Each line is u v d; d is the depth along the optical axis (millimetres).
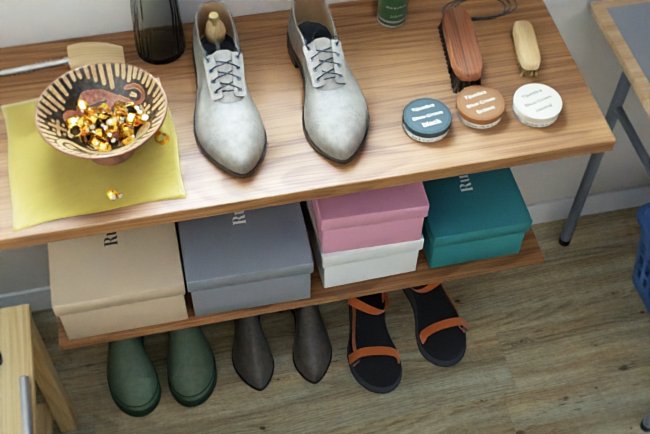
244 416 2081
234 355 2129
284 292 1758
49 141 1361
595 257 2349
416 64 1595
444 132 1487
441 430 2073
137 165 1452
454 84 1557
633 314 2257
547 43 1632
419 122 1488
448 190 1811
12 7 1538
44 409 1982
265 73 1574
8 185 1425
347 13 1663
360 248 1728
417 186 1676
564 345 2203
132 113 1421
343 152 1439
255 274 1681
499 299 2271
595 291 2291
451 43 1560
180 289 1667
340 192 1456
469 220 1771
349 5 1675
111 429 2056
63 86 1438
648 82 1668
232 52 1463
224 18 1562
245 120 1440
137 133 1425
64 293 1640
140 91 1451
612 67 1993
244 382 2128
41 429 1956
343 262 1740
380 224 1678
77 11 1573
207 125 1447
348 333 2207
